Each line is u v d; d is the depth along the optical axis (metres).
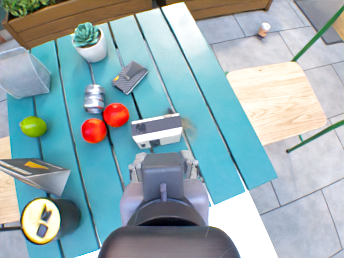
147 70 0.531
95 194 0.427
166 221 0.087
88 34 0.463
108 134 0.502
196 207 0.114
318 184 1.135
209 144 0.467
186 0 1.304
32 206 0.336
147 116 0.488
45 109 0.491
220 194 0.431
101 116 0.487
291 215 1.079
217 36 1.483
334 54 1.464
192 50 0.555
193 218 0.091
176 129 0.415
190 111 0.494
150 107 0.496
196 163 0.188
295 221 1.068
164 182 0.106
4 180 0.682
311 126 0.770
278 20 1.560
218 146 0.466
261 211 1.087
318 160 1.184
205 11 1.442
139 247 0.064
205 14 1.470
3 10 1.216
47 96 0.503
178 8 0.609
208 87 0.517
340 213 1.077
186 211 0.093
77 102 0.498
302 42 1.490
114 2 1.162
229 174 0.445
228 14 1.564
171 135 0.411
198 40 0.567
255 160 0.456
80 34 0.457
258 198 1.110
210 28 1.508
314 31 1.537
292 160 1.183
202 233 0.072
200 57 0.547
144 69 0.514
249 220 0.502
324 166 1.171
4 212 0.644
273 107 0.794
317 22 1.565
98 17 1.225
